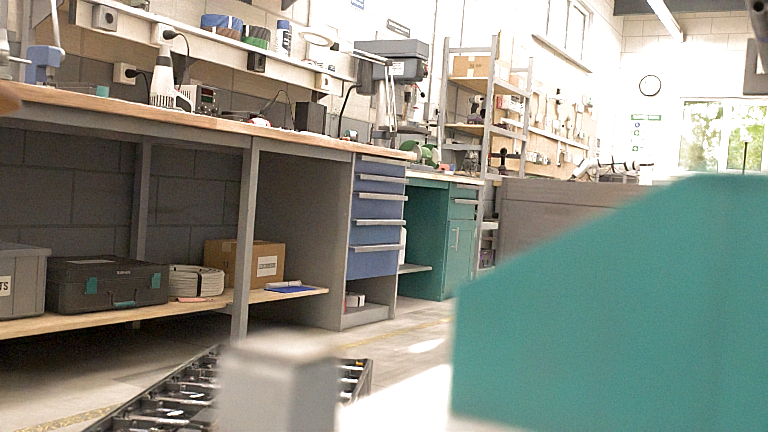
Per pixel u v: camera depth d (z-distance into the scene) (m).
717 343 0.317
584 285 0.346
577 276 0.348
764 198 0.308
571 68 8.849
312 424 0.295
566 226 1.681
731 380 0.315
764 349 0.308
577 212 1.664
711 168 0.318
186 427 1.639
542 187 1.722
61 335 3.039
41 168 2.894
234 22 3.402
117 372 2.591
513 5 7.048
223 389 0.297
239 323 2.968
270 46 4.021
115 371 2.602
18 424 2.002
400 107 5.294
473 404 0.375
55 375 2.495
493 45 5.649
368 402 0.392
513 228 1.771
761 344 0.309
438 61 5.786
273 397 0.285
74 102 2.171
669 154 10.595
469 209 5.175
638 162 7.864
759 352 0.309
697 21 10.419
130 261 2.863
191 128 2.656
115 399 2.286
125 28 2.877
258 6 3.908
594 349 0.344
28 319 2.380
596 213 1.635
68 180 3.003
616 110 10.948
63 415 2.102
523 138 6.360
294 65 3.809
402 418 0.369
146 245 3.388
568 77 8.637
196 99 3.098
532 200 1.739
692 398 0.322
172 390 1.941
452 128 6.070
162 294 2.815
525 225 1.750
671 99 10.583
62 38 2.922
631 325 0.336
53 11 2.364
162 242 3.471
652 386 0.331
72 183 3.022
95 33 3.051
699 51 10.406
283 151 3.127
